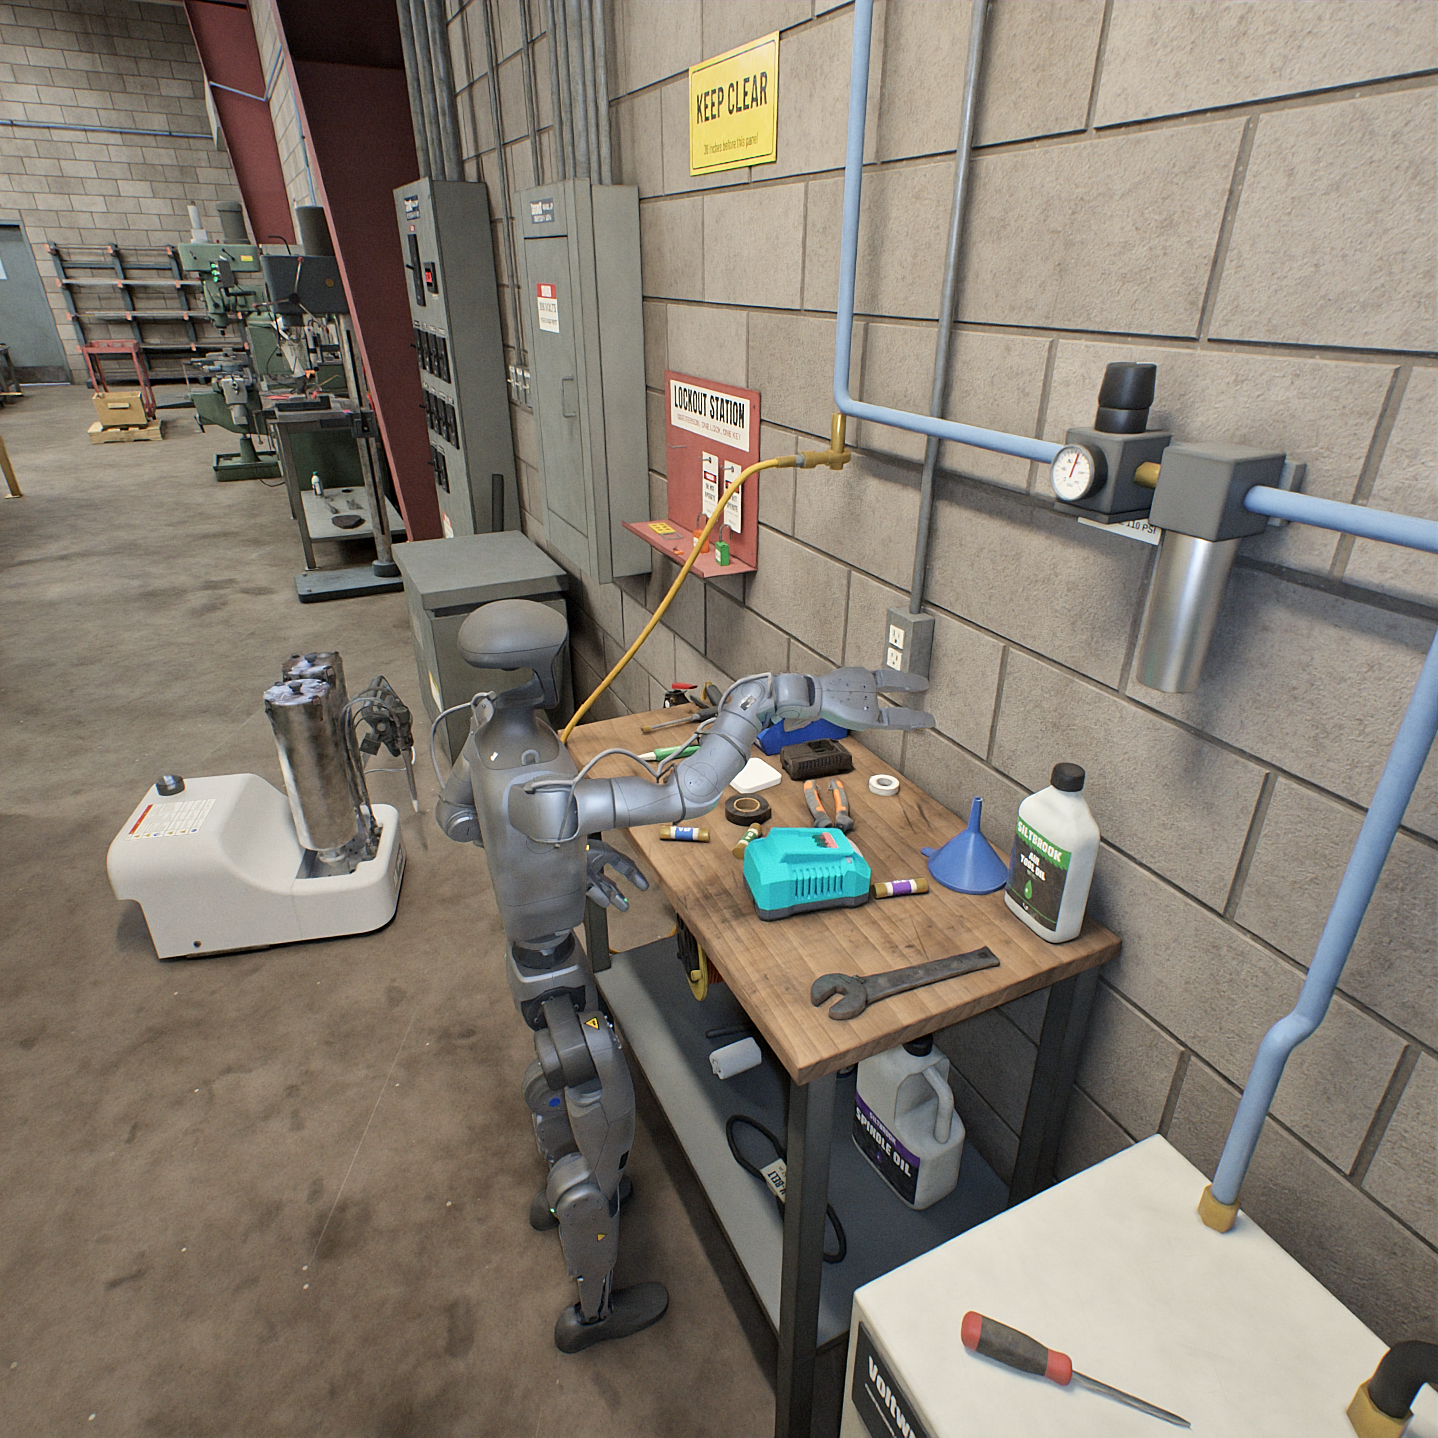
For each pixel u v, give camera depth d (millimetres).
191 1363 1603
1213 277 941
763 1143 1608
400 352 4215
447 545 3421
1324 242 840
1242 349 928
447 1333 1638
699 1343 1621
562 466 2552
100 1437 1510
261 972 2460
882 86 1326
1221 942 1083
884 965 1171
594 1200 1457
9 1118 2056
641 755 1646
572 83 2176
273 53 8930
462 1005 2345
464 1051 2210
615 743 1712
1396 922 900
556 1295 1695
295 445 6711
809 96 1480
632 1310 1636
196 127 13203
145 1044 2240
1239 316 920
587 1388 1559
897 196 1337
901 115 1298
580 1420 1518
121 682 4150
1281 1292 988
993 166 1166
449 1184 1896
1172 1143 1216
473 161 3343
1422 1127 919
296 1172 1924
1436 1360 799
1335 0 801
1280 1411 890
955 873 1311
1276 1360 929
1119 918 1219
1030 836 1195
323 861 2542
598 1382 1567
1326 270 842
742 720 1184
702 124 1798
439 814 1422
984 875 1304
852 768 1627
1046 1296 981
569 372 2334
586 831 1127
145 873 2361
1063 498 1016
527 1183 1896
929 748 1525
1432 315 777
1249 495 880
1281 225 870
